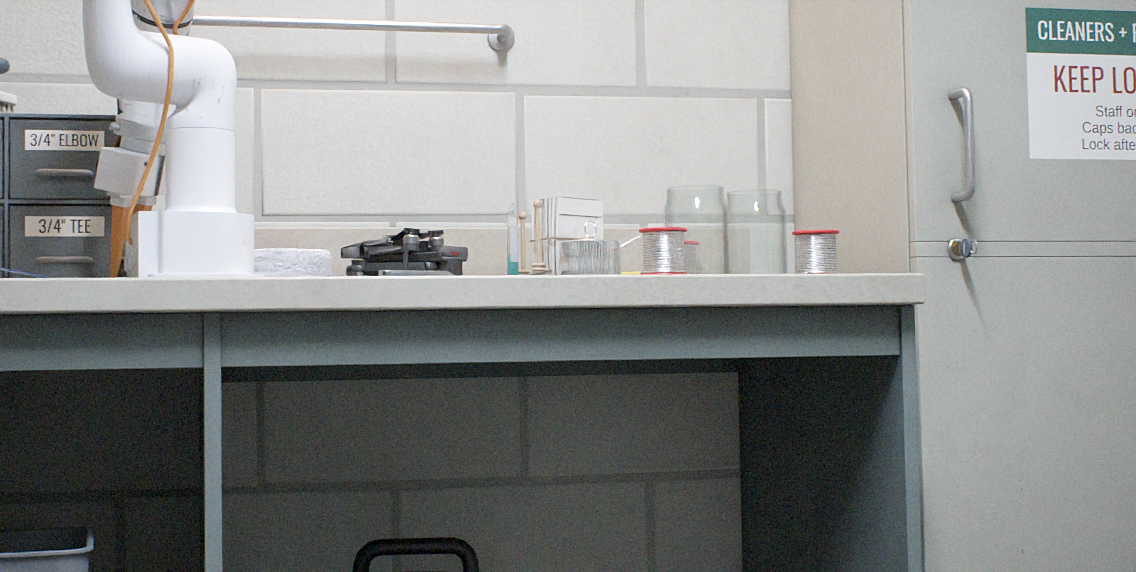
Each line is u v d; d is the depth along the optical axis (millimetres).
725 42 2436
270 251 1947
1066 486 2060
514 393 2334
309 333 1709
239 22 2204
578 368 2334
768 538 2284
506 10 2362
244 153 2264
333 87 2299
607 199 2381
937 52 2051
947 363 2032
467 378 2320
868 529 1950
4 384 2174
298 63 2288
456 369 2294
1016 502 2043
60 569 1670
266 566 2240
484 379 2325
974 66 2062
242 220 1724
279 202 2270
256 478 2244
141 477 2208
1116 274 2092
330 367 2253
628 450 2367
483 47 2350
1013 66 2075
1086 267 2083
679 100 2415
